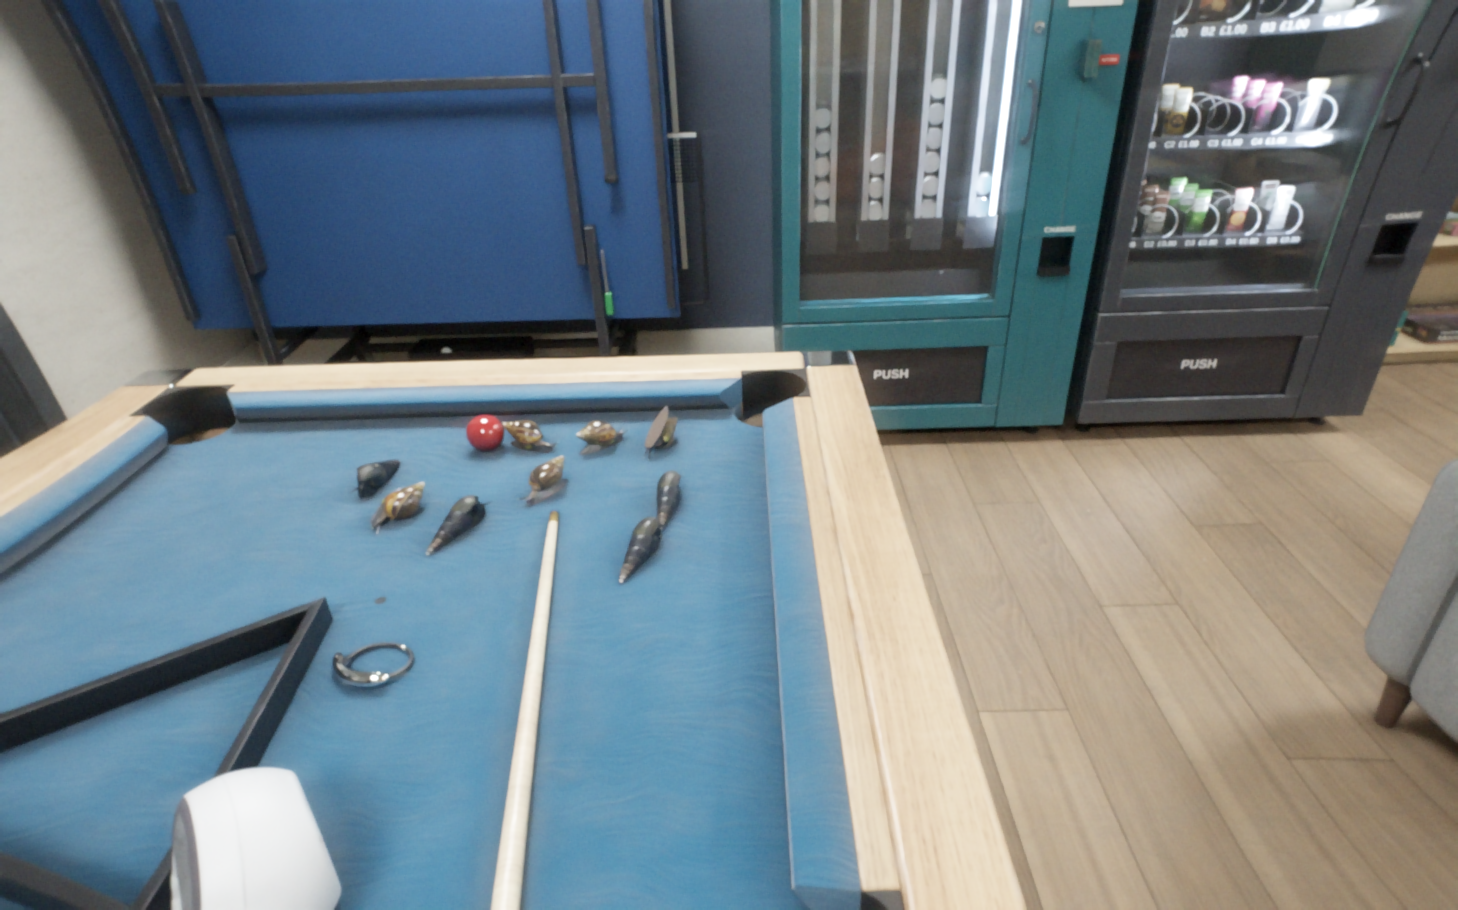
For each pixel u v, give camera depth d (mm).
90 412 1208
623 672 784
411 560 947
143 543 992
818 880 560
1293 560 2149
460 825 649
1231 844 1471
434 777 689
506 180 2450
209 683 790
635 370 1284
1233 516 2325
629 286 2606
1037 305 2470
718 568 915
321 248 2543
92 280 2557
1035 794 1568
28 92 2424
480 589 898
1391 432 2704
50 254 2426
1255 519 2309
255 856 520
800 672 723
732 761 693
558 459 1063
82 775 707
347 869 620
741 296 3289
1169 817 1519
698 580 898
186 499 1075
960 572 2142
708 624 837
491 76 2315
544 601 857
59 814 678
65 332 2456
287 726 741
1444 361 3149
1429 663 1508
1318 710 1724
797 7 2088
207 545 985
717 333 3349
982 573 2136
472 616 860
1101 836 1490
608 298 2568
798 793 619
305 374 1304
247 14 2240
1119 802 1548
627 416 1242
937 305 2466
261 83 2283
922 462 2623
